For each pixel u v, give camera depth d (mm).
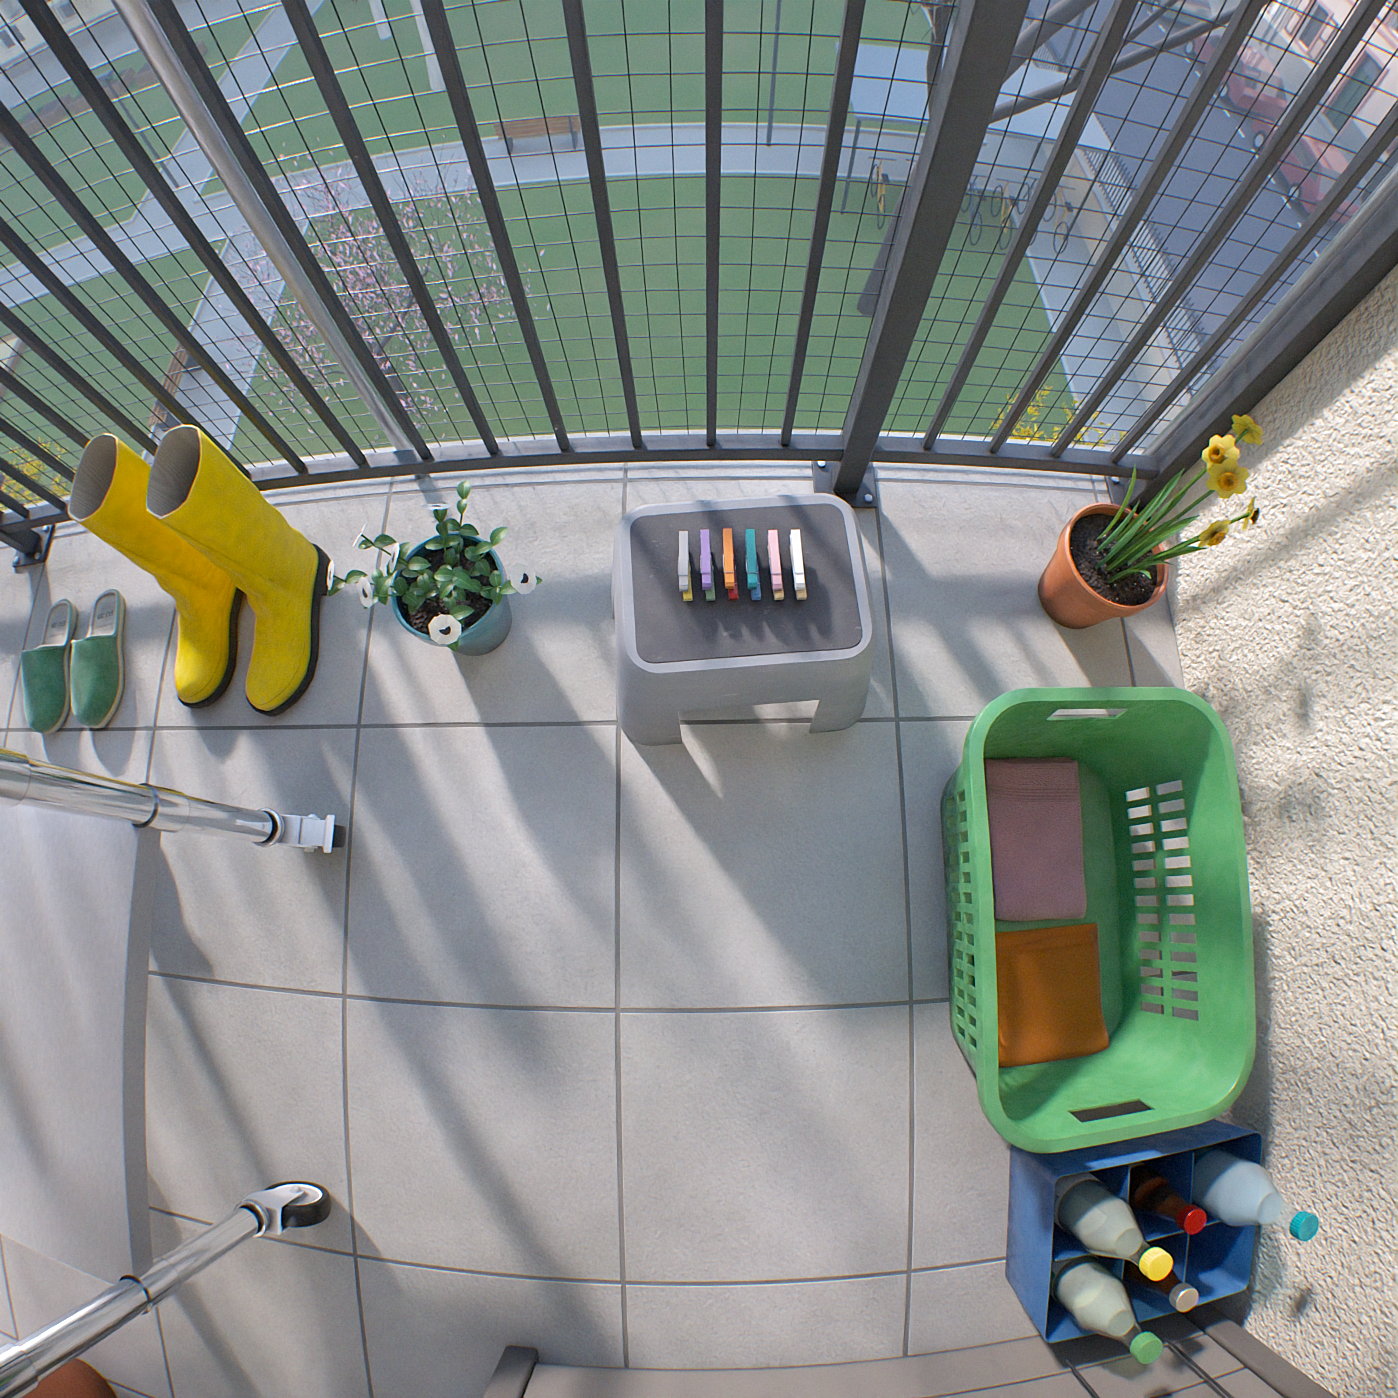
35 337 609
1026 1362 697
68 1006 560
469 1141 861
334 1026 896
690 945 926
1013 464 987
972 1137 858
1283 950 761
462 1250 822
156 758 988
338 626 1037
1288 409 721
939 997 906
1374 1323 465
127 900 589
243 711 1005
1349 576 656
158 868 946
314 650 1011
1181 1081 712
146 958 604
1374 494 603
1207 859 757
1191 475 949
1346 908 658
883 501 1080
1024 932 918
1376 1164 539
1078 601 929
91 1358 732
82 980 568
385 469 979
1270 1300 638
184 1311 773
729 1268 819
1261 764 828
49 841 601
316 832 849
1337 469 654
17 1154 516
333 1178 842
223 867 948
